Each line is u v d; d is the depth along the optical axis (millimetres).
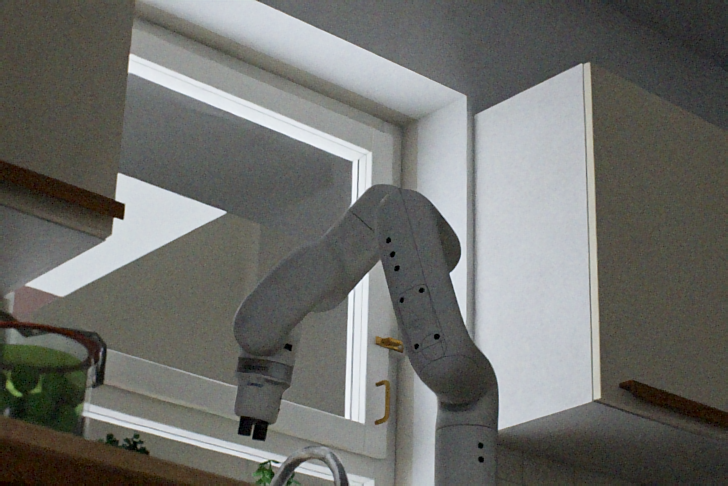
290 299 2222
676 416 3195
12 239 2468
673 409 3195
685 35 4143
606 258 3194
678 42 4174
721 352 3352
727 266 3454
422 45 3538
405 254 2120
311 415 3275
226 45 3413
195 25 3344
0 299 2672
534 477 3364
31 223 2415
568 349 3161
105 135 2497
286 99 3483
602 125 3311
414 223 2138
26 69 2436
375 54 3434
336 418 3314
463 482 2079
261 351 2238
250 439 3187
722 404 3304
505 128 3486
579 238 3225
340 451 3325
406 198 2161
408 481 3367
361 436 3343
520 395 3224
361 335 3453
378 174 3596
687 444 3310
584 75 3349
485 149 3516
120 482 1080
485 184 3483
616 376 3111
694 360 3284
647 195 3341
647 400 3151
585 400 3089
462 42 3627
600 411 3128
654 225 3327
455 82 3573
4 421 1049
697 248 3401
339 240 2277
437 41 3574
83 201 2393
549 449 3353
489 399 2140
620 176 3300
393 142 3689
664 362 3219
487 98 3626
